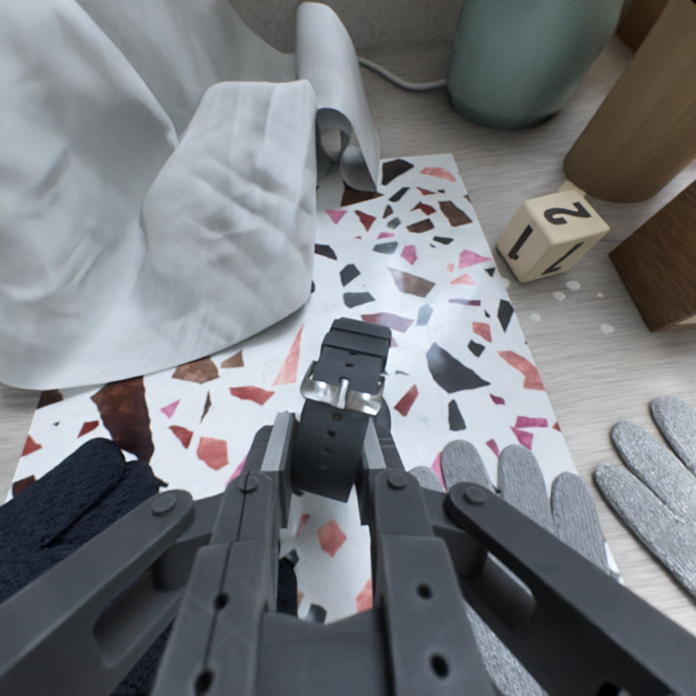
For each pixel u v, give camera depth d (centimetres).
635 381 16.7
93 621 5.1
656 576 13.2
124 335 18.2
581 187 22.6
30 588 5.2
